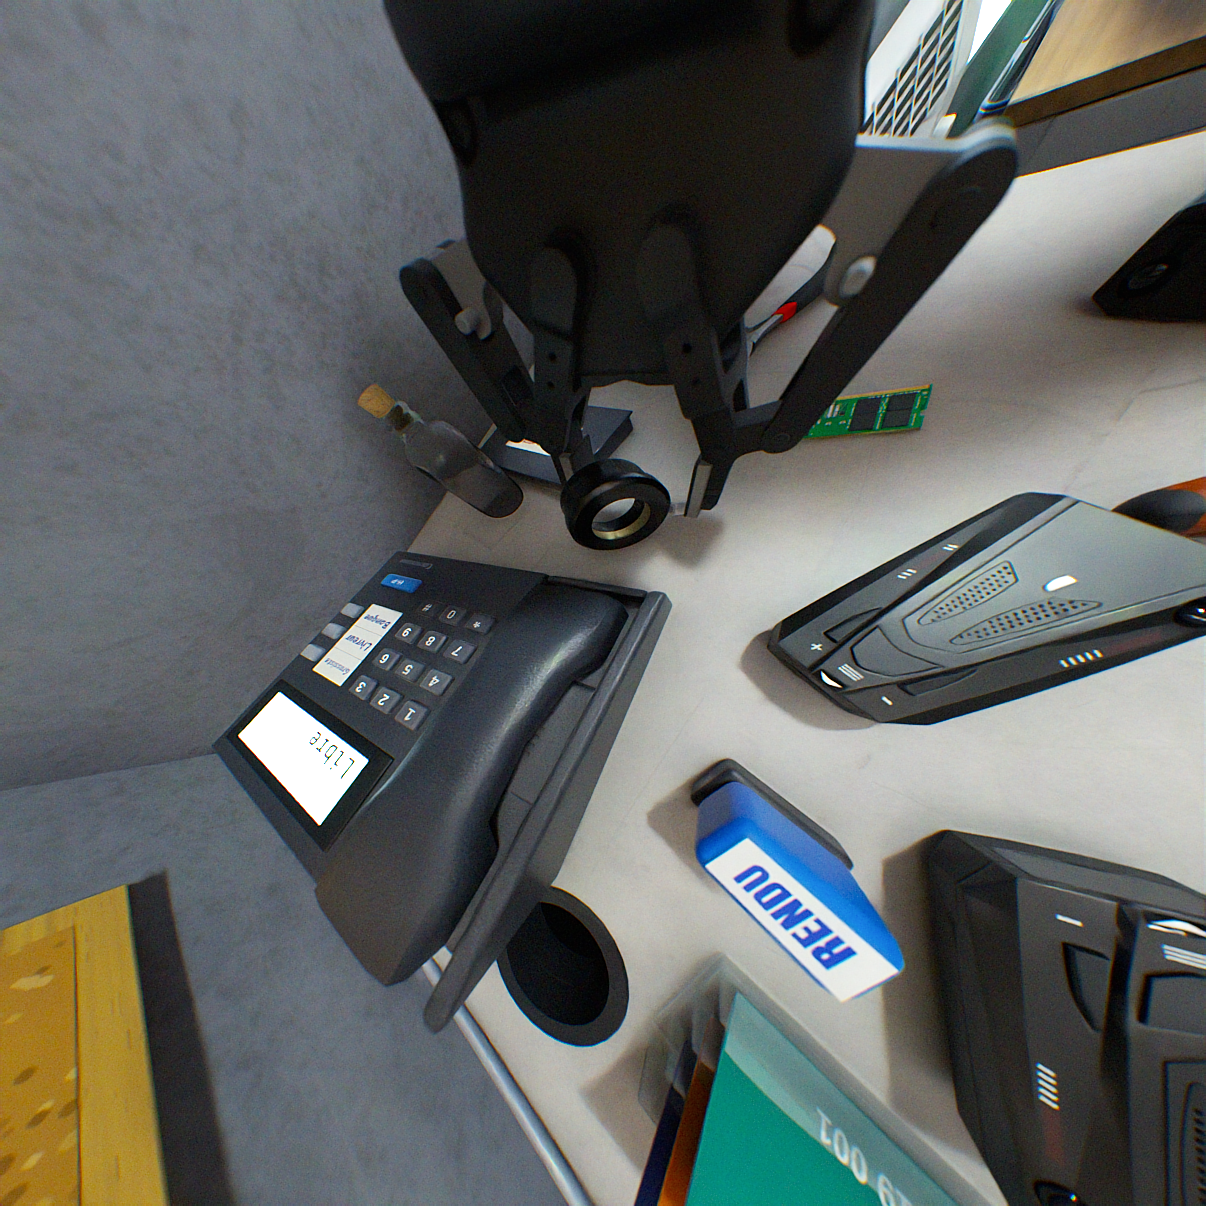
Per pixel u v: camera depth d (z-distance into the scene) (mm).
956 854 90
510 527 219
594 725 109
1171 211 116
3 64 96
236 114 126
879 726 112
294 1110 117
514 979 139
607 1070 118
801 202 53
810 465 146
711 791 113
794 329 168
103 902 143
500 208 65
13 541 139
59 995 116
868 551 127
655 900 126
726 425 95
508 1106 137
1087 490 106
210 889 169
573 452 133
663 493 136
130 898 154
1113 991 65
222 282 143
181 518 172
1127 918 66
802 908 69
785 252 60
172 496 166
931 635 89
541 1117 123
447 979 84
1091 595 78
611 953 126
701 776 131
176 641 198
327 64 135
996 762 98
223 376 157
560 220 64
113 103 109
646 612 126
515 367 113
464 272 82
